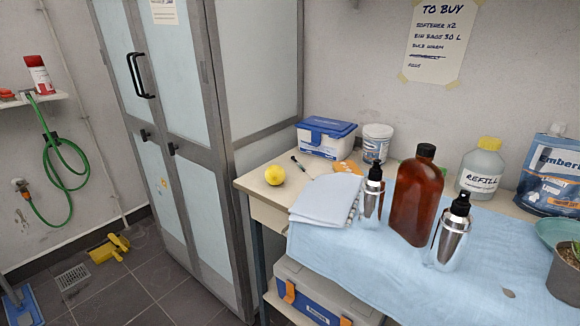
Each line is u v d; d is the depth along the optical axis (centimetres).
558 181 61.7
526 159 64.7
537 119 66.0
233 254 103.0
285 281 96.3
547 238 57.0
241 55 79.2
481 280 48.6
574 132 62.7
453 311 47.2
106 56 110.9
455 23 69.2
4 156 134.6
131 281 151.6
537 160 63.1
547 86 62.8
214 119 78.0
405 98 83.9
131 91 109.8
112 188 174.2
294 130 109.9
